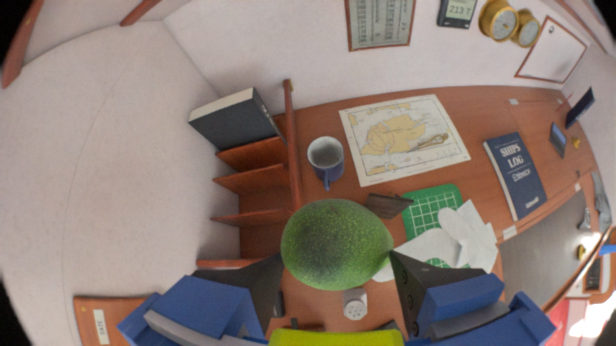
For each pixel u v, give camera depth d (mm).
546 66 320
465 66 439
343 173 484
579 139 272
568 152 314
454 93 514
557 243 244
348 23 338
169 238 248
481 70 443
